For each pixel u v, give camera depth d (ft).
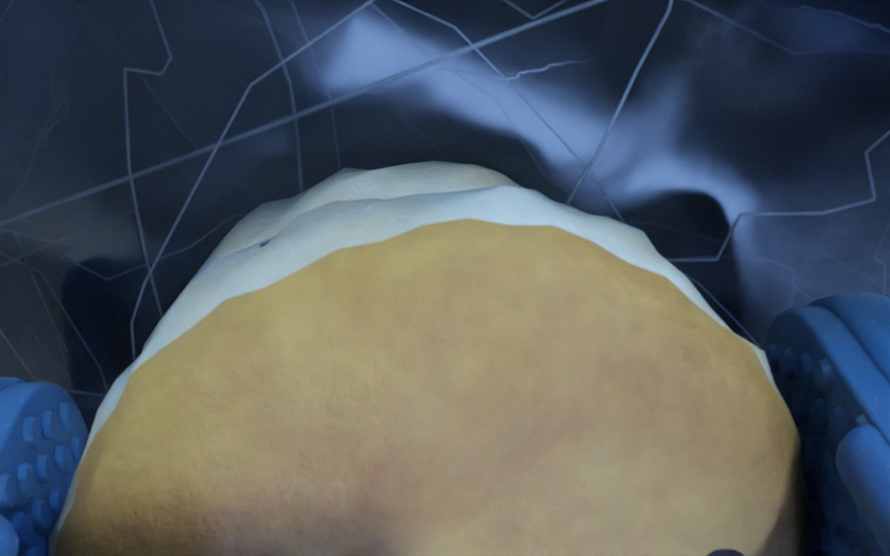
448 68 0.372
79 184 0.372
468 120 0.377
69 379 0.392
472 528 0.264
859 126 0.389
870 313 0.297
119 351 0.391
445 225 0.256
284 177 0.378
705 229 0.395
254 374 0.252
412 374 0.253
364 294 0.250
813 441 0.298
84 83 0.363
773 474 0.272
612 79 0.377
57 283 0.382
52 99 0.363
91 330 0.387
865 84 0.385
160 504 0.259
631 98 0.379
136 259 0.382
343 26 0.365
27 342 0.387
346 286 0.252
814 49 0.379
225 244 0.334
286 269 0.260
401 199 0.283
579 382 0.257
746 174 0.391
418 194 0.289
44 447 0.308
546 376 0.256
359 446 0.256
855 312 0.298
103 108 0.366
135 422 0.257
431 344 0.252
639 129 0.383
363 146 0.377
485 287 0.251
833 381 0.282
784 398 0.320
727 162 0.389
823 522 0.296
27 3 0.354
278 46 0.365
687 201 0.392
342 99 0.372
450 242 0.254
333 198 0.316
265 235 0.320
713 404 0.264
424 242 0.254
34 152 0.368
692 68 0.378
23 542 0.279
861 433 0.255
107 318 0.387
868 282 0.407
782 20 0.376
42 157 0.369
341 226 0.267
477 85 0.374
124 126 0.368
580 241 0.260
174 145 0.371
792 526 0.281
